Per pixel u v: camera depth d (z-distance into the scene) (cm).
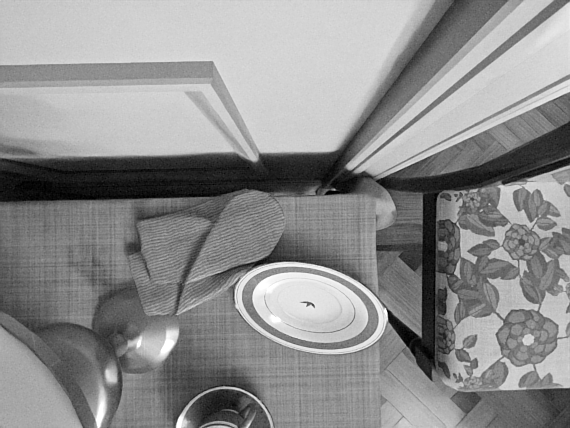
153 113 30.7
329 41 18.8
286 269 42.7
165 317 43.6
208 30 17.4
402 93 22.9
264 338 44.7
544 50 16.3
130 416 44.3
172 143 42.7
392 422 101.2
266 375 44.6
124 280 45.0
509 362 56.5
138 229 43.1
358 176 65.6
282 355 44.7
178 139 40.7
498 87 21.0
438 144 39.8
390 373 101.8
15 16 15.9
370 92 26.6
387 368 101.8
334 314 44.4
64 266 45.1
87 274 45.0
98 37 17.9
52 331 28.3
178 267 42.9
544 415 101.3
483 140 104.6
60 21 16.4
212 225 43.4
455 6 15.3
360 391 44.5
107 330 42.5
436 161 104.3
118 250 45.1
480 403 101.4
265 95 26.8
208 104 24.9
